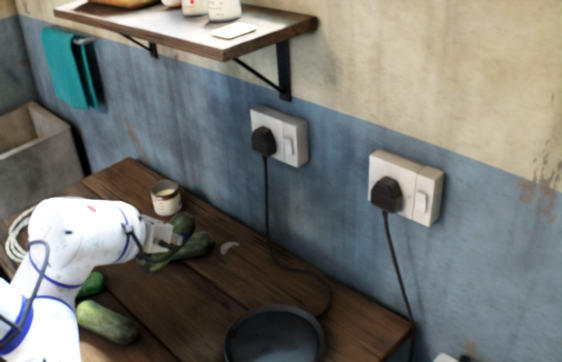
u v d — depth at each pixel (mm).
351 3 753
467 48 648
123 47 1330
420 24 684
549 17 547
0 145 2000
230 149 1162
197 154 1279
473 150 709
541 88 594
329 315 961
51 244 682
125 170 1471
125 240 772
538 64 584
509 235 720
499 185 700
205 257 1127
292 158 959
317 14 810
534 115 616
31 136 2096
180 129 1288
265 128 967
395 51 735
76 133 1898
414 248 876
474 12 617
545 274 698
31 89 2060
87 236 696
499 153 679
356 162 892
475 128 692
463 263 808
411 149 792
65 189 1405
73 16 1006
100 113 1637
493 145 681
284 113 963
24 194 1747
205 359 889
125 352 908
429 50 692
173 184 1289
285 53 893
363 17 749
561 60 559
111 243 744
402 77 746
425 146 769
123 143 1594
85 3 1068
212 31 769
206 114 1172
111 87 1489
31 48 1914
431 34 679
